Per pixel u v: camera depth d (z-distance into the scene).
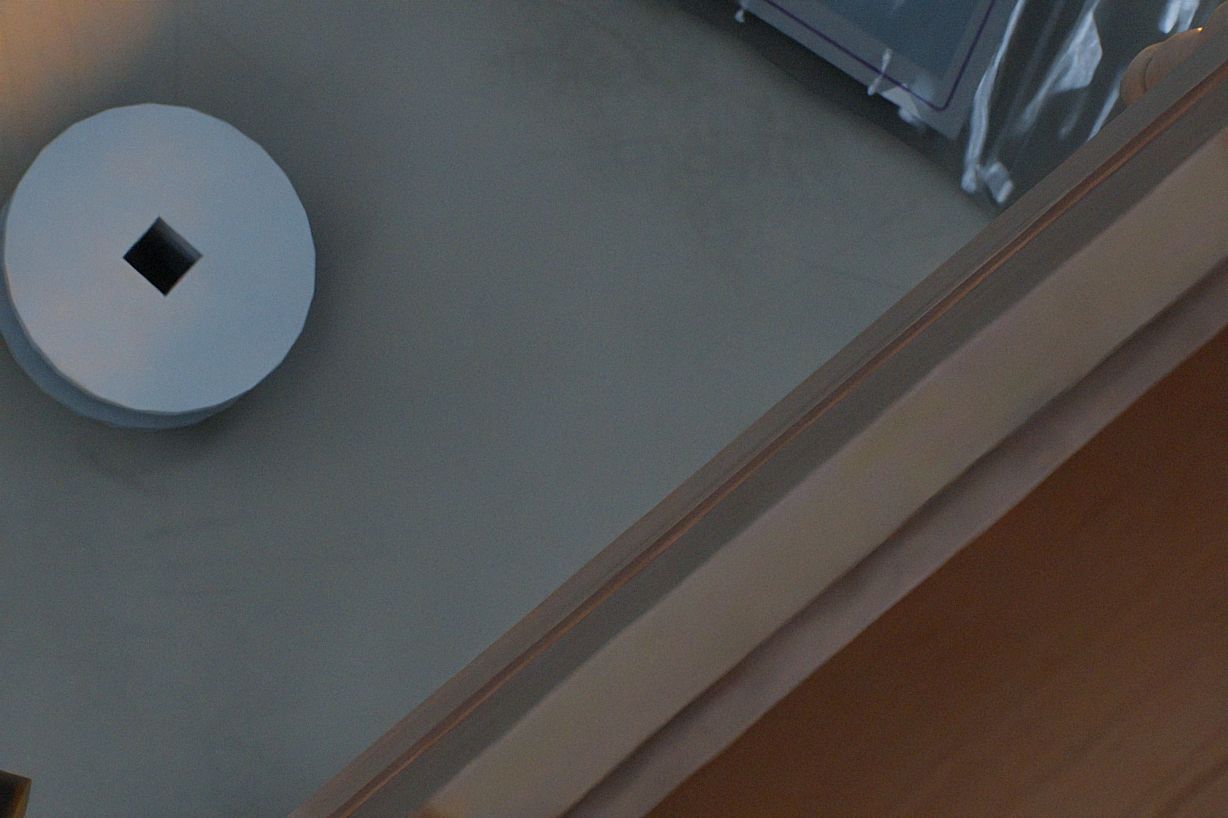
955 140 0.499
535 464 0.464
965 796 0.128
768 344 0.481
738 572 0.104
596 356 0.471
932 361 0.107
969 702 0.128
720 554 0.104
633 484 0.469
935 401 0.104
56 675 0.434
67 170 0.434
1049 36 0.506
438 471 0.459
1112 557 0.128
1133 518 0.128
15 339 0.439
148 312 0.434
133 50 0.455
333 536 0.451
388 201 0.464
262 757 0.441
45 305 0.429
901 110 0.498
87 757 0.433
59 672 0.434
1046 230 0.124
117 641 0.437
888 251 0.492
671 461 0.472
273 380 0.453
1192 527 0.128
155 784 0.435
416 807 0.103
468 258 0.467
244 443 0.449
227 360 0.436
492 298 0.467
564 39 0.480
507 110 0.474
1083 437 0.106
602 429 0.469
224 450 0.448
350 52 0.467
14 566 0.435
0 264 0.440
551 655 0.120
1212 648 0.128
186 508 0.445
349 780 0.141
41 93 0.449
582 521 0.465
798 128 0.491
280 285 0.441
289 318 0.441
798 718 0.128
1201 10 0.521
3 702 0.430
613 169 0.478
